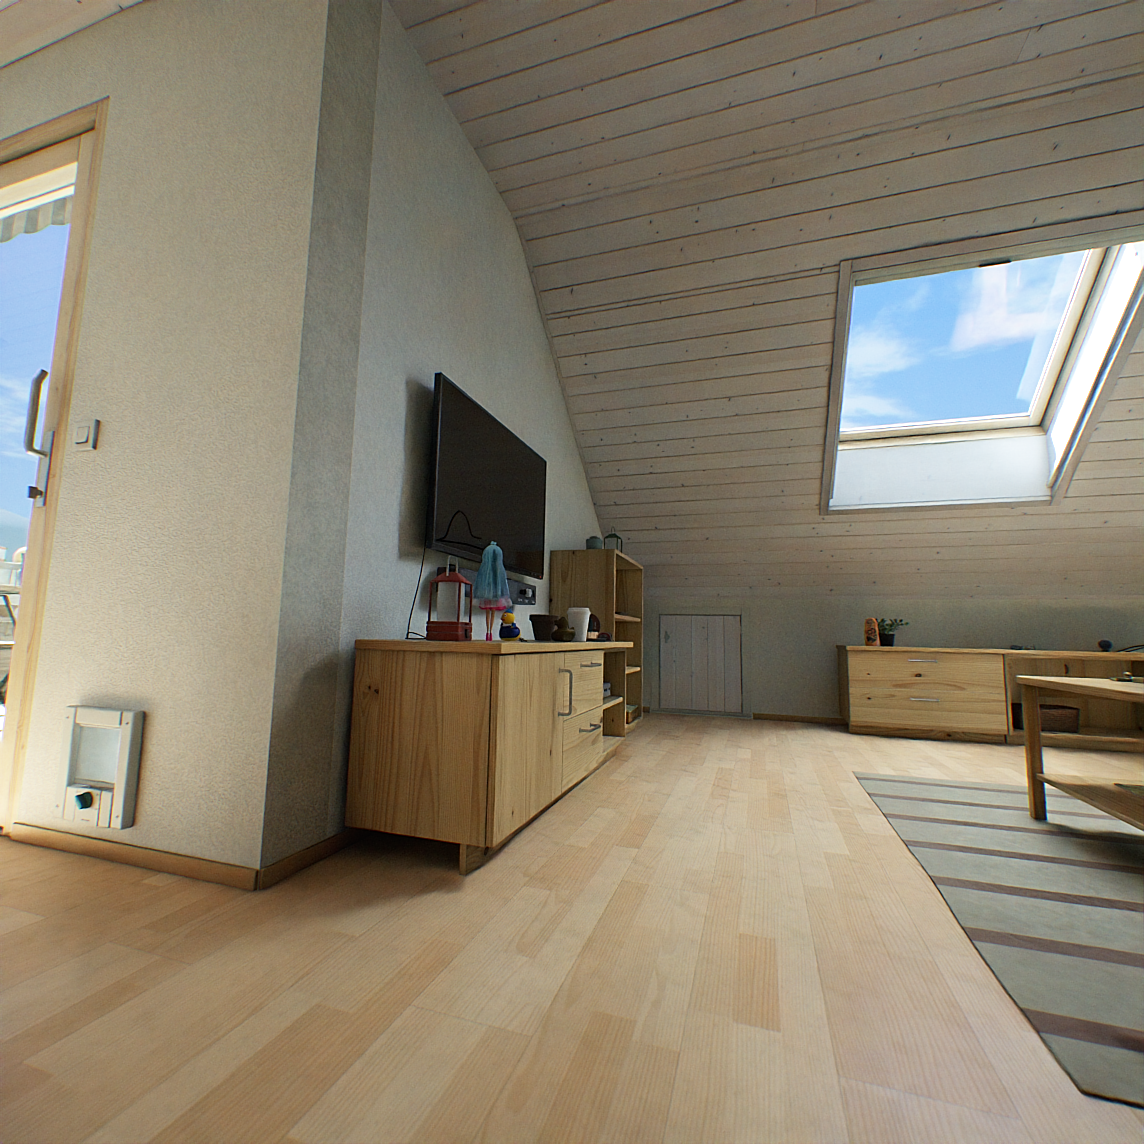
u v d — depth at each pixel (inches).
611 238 101.23
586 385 123.47
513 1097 26.81
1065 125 78.91
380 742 55.46
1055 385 116.29
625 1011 33.16
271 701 49.49
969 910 46.12
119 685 55.60
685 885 50.28
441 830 52.32
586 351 117.76
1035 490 120.82
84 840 54.10
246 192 58.12
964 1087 28.02
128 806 52.37
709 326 108.89
